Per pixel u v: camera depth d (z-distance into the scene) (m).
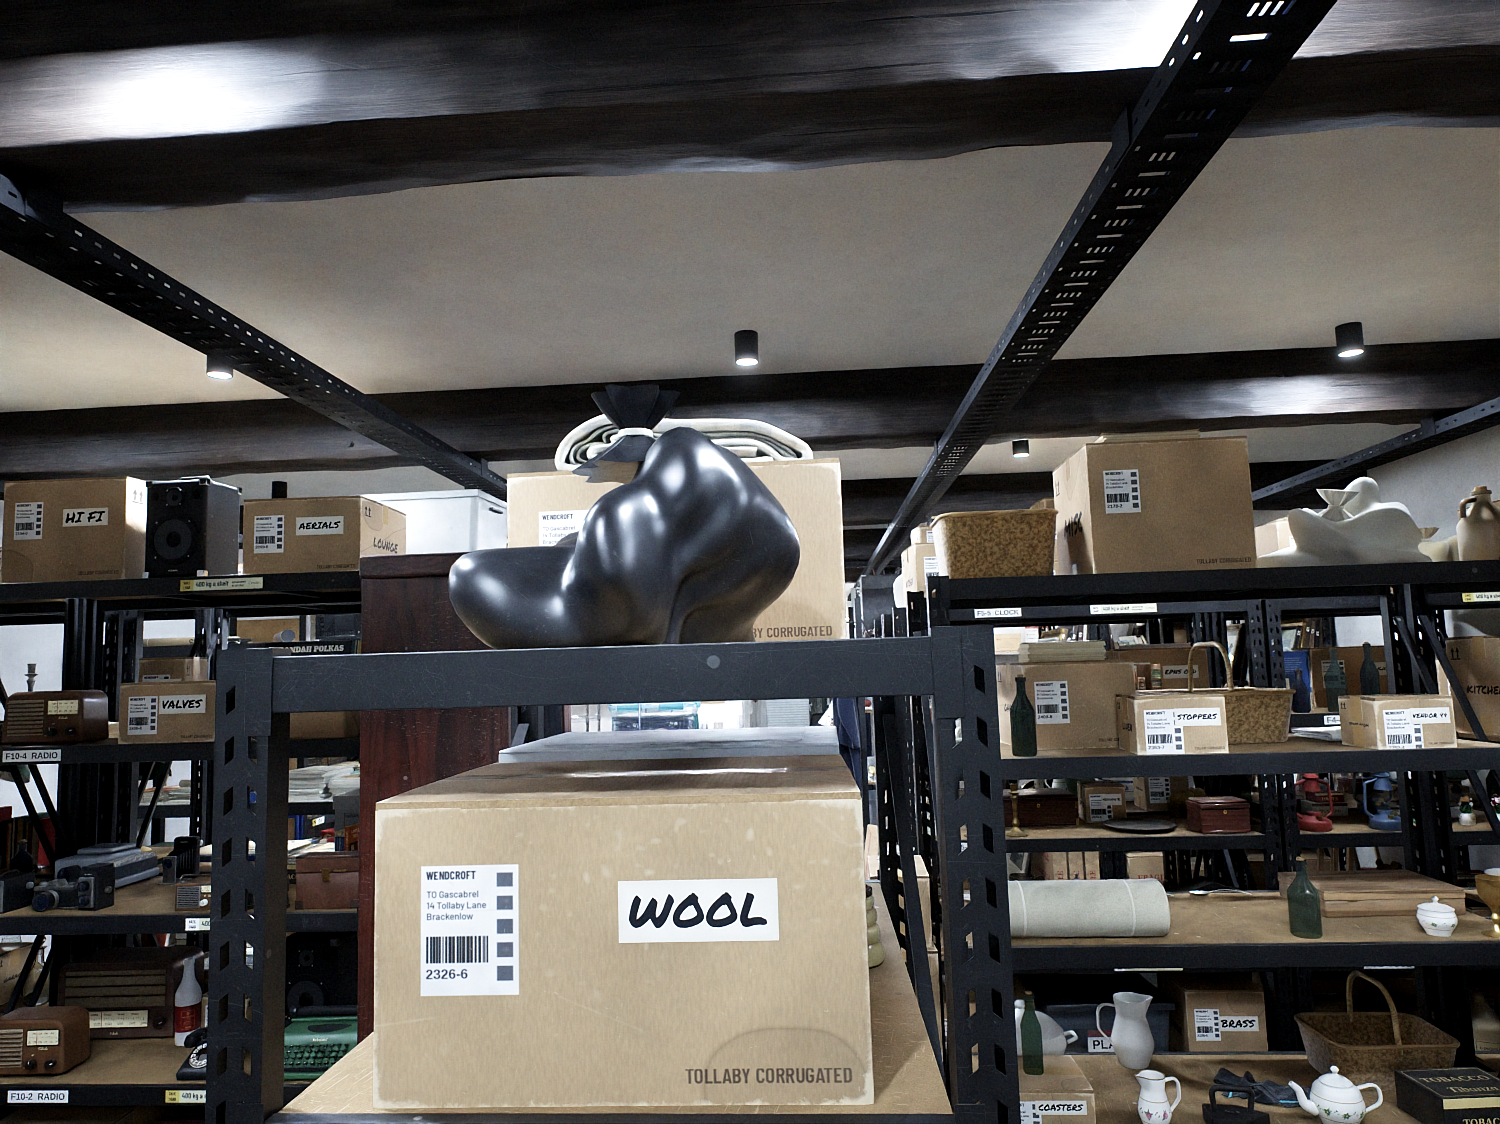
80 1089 2.990
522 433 3.914
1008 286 3.026
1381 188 2.451
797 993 0.938
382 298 2.972
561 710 3.452
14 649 5.265
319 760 8.015
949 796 0.906
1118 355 3.760
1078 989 4.200
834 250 2.723
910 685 0.919
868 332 3.411
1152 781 4.723
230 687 0.964
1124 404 3.754
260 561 3.163
